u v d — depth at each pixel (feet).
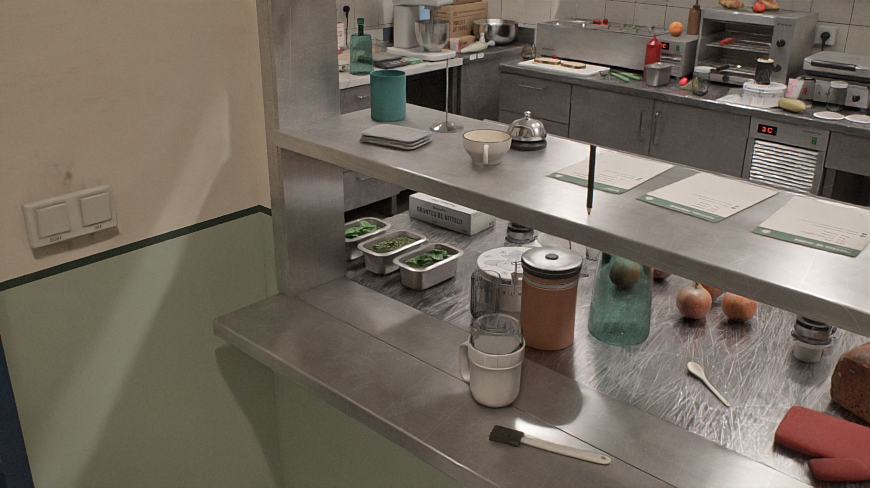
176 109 5.637
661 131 13.755
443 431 4.808
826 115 11.977
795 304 3.543
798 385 5.294
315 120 6.077
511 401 5.010
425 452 4.715
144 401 6.094
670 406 5.064
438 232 7.629
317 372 5.387
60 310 5.417
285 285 6.380
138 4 5.241
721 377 5.374
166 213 5.800
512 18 17.965
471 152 5.048
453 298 6.388
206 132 5.858
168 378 6.195
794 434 4.675
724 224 4.217
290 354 5.594
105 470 6.009
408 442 4.800
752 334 5.905
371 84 6.015
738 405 5.080
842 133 11.807
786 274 3.666
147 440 6.209
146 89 5.437
